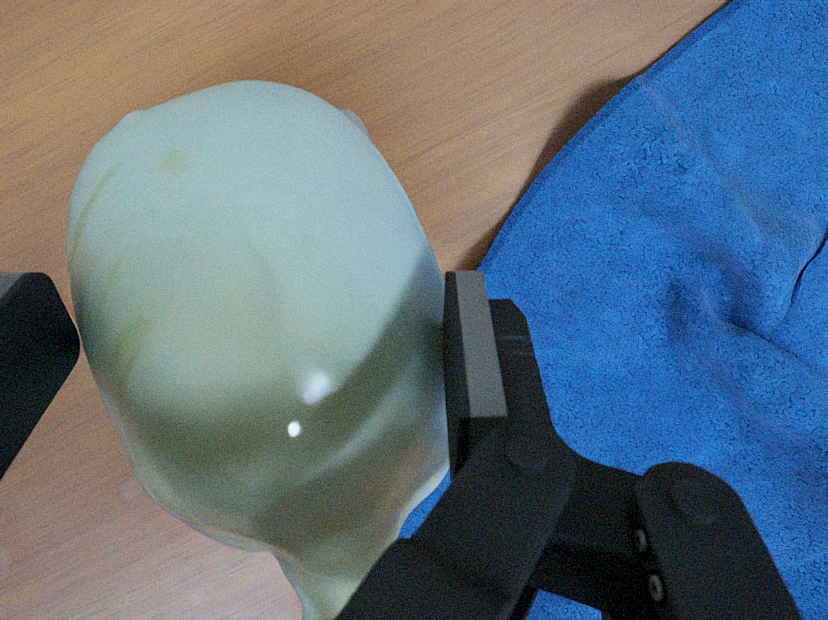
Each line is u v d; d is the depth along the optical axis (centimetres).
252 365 9.2
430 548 6.2
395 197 11.7
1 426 9.7
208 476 9.6
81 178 11.4
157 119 11.3
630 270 21.9
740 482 21.2
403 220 11.6
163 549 24.6
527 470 6.9
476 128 22.0
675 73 21.1
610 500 7.3
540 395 8.6
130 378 9.7
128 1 22.6
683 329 21.0
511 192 22.2
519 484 6.9
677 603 5.8
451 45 21.9
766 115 21.0
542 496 6.7
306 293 9.6
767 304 19.9
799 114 21.0
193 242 9.6
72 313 23.9
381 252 10.8
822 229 21.2
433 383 11.2
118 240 10.0
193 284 9.4
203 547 24.4
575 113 21.8
